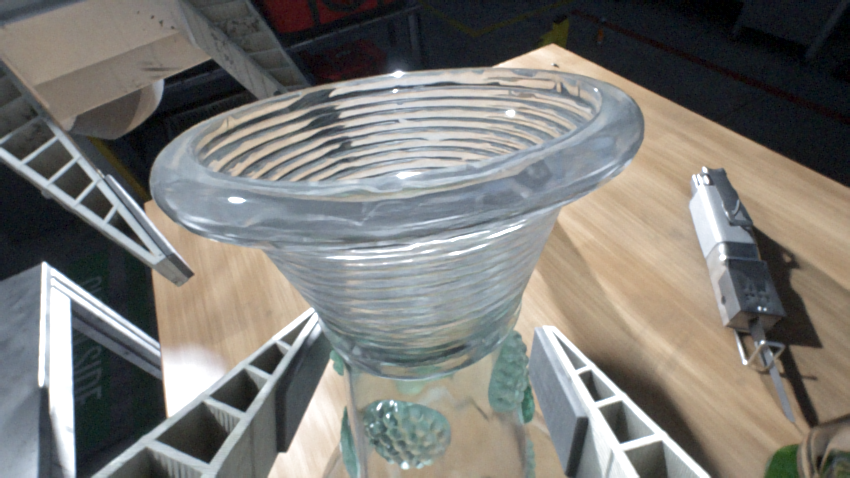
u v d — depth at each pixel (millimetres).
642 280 429
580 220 492
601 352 381
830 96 1994
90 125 281
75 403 1293
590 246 465
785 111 1949
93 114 274
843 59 2202
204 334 434
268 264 491
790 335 375
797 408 335
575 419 69
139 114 296
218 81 2331
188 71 1748
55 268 1700
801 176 507
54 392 501
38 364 503
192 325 443
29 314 556
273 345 80
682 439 327
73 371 1370
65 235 1832
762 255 435
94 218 96
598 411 68
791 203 479
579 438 69
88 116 273
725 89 2116
